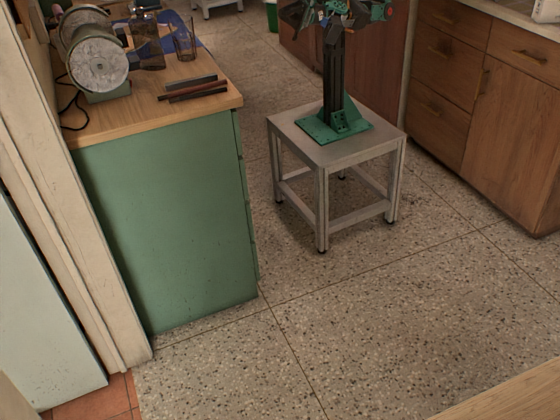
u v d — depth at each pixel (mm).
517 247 2084
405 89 2566
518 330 1774
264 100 3238
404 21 2323
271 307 1928
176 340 1841
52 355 1519
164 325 1853
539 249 2066
